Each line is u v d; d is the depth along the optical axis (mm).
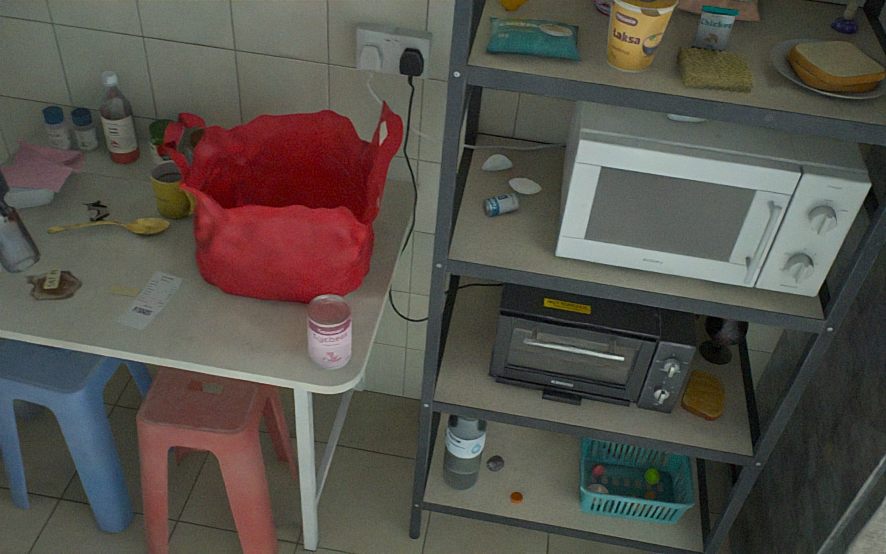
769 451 1667
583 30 1345
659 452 2048
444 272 1499
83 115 1845
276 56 1764
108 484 1942
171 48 1789
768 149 1341
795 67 1270
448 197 1391
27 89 1918
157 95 1873
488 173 1681
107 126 1816
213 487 2145
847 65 1247
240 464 1772
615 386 1705
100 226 1722
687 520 1989
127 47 1805
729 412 1769
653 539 1945
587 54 1285
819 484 1611
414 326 2215
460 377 1786
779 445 1857
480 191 1634
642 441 1708
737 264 1432
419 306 2165
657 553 2100
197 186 1529
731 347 1912
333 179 1697
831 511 1539
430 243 2024
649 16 1149
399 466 2233
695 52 1269
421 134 1765
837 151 1352
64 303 1555
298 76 1785
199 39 1765
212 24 1737
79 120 1845
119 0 1736
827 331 1447
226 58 1784
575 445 2127
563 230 1443
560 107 1734
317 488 1986
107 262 1645
